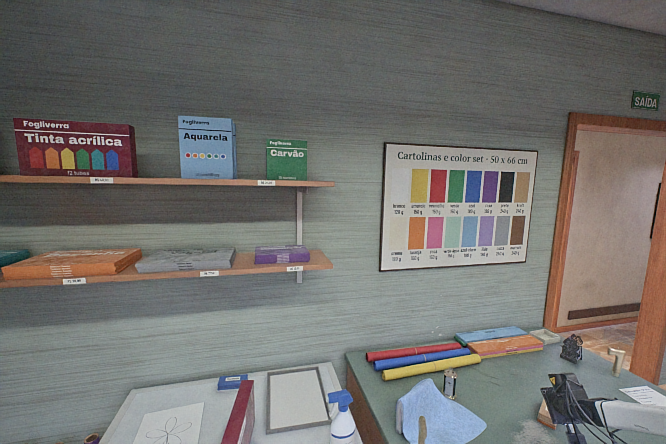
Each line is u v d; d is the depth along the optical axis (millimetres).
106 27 1053
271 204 1284
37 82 1026
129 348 1221
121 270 984
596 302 3625
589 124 1646
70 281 908
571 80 1590
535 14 1479
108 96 1083
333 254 1388
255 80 1199
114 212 1139
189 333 1273
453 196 1493
